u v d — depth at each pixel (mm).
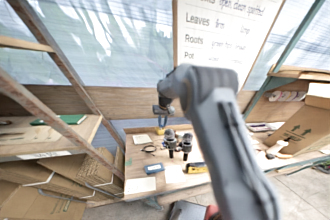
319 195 1481
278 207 151
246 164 147
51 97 568
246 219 155
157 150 715
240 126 163
